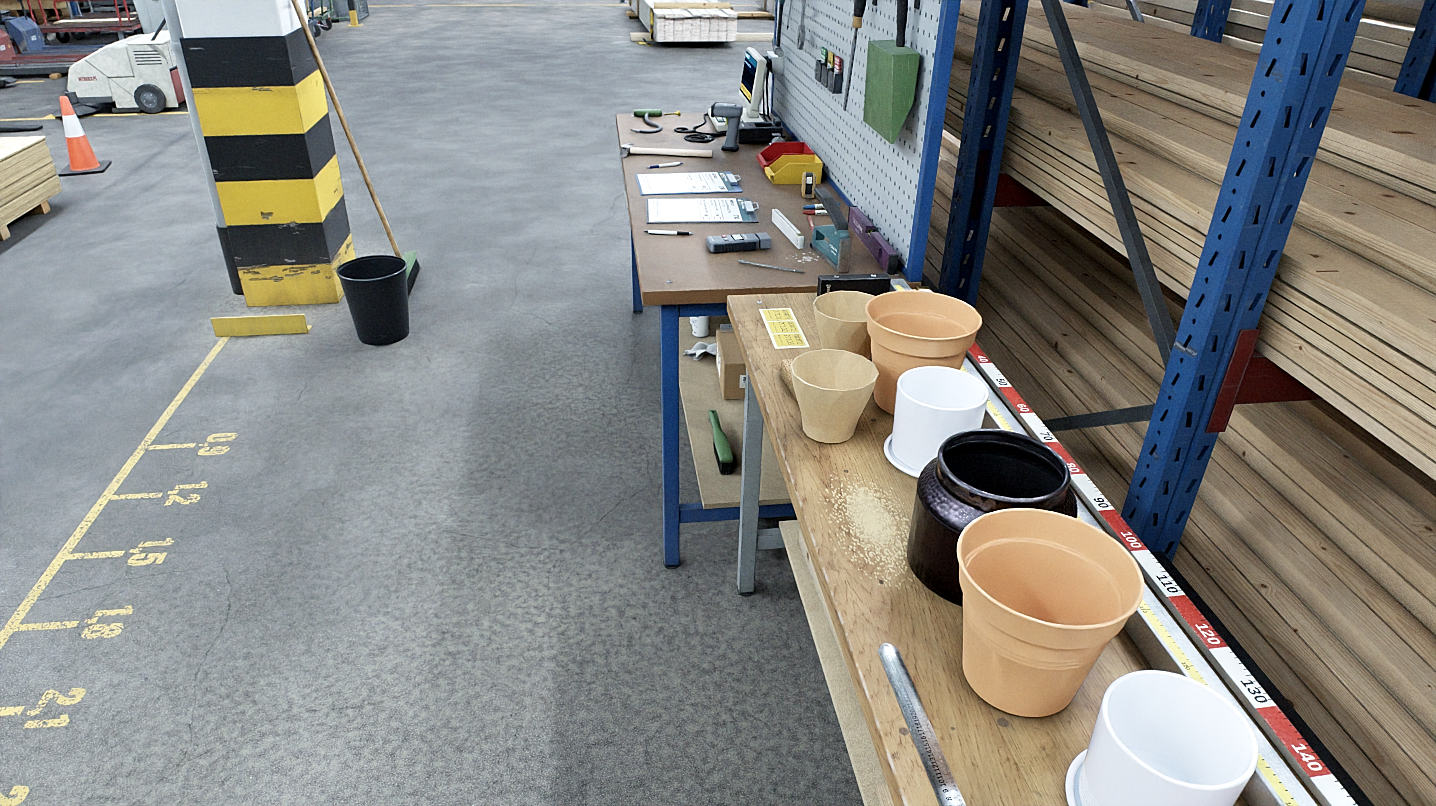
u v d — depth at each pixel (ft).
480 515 9.276
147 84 24.213
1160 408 5.362
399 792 6.430
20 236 16.119
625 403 11.315
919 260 7.206
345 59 32.264
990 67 7.592
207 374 11.735
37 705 6.973
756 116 11.744
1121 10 13.554
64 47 33.183
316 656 7.538
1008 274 10.766
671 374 7.538
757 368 5.949
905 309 5.609
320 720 6.962
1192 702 3.092
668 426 7.798
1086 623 3.587
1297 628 5.863
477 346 12.591
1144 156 6.562
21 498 9.309
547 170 20.203
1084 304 9.701
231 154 12.429
